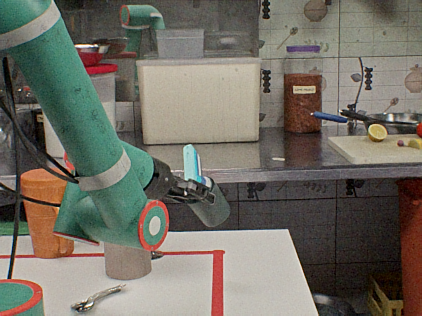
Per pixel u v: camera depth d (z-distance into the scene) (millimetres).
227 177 1789
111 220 990
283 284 1379
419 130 2028
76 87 851
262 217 2540
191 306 1284
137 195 985
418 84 2458
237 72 2099
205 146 2101
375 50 2424
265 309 1263
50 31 801
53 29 805
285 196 2526
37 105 2409
